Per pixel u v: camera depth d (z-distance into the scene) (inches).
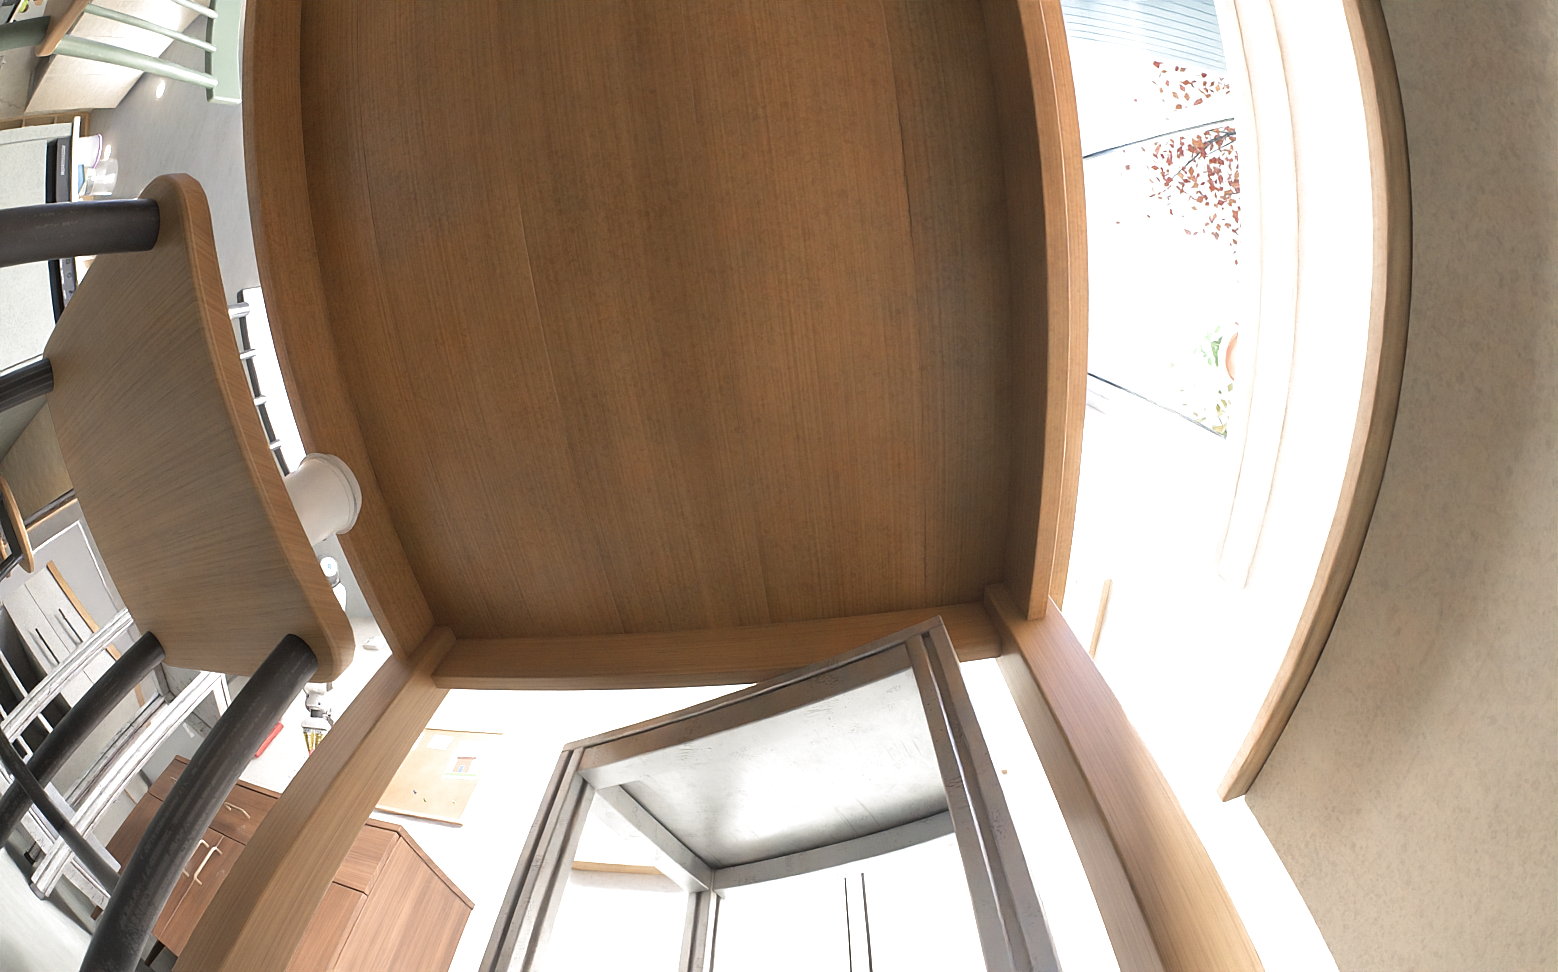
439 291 18.57
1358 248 16.08
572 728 78.34
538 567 23.82
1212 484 38.05
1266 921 21.94
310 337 17.61
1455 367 6.06
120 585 11.82
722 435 21.08
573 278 18.54
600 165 16.78
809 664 21.84
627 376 20.13
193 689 33.26
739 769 22.99
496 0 13.56
